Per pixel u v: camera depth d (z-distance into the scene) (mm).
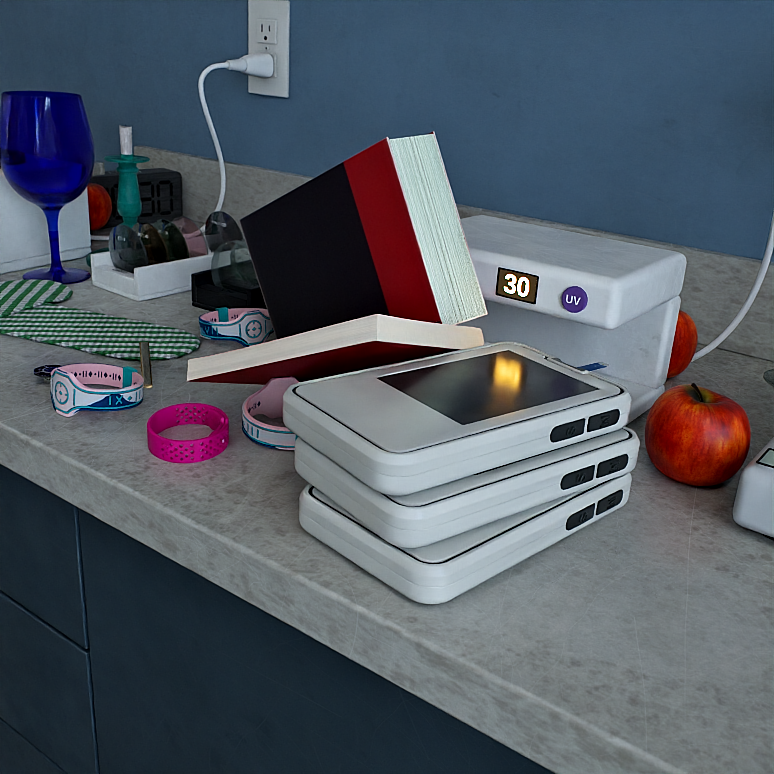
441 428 473
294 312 723
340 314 680
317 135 1136
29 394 679
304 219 680
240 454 606
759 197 837
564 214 960
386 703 491
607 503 538
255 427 611
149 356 731
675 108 861
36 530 682
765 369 832
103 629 660
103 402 638
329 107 1112
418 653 435
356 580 476
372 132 1083
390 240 617
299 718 543
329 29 1081
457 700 428
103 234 1181
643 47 864
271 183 1181
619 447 530
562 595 474
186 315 881
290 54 1127
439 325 578
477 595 469
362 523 480
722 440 570
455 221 623
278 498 553
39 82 1454
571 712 392
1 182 949
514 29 939
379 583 474
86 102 1396
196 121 1260
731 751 375
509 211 999
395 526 447
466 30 972
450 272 613
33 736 786
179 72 1255
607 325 598
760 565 513
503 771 451
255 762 585
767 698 408
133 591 620
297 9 1102
